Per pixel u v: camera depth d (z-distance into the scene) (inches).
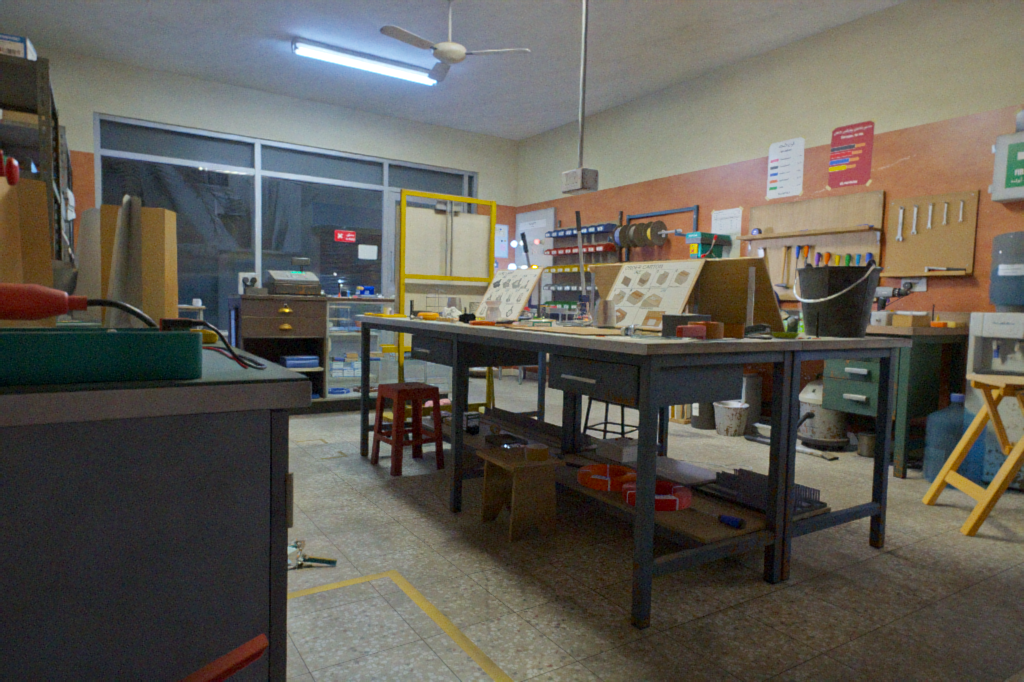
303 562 88.34
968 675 65.89
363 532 100.07
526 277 132.91
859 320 95.80
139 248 46.82
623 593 81.44
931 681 64.54
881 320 147.36
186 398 23.39
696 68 212.41
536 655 66.68
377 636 69.60
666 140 232.22
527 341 90.64
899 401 141.70
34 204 41.96
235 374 26.06
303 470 134.69
